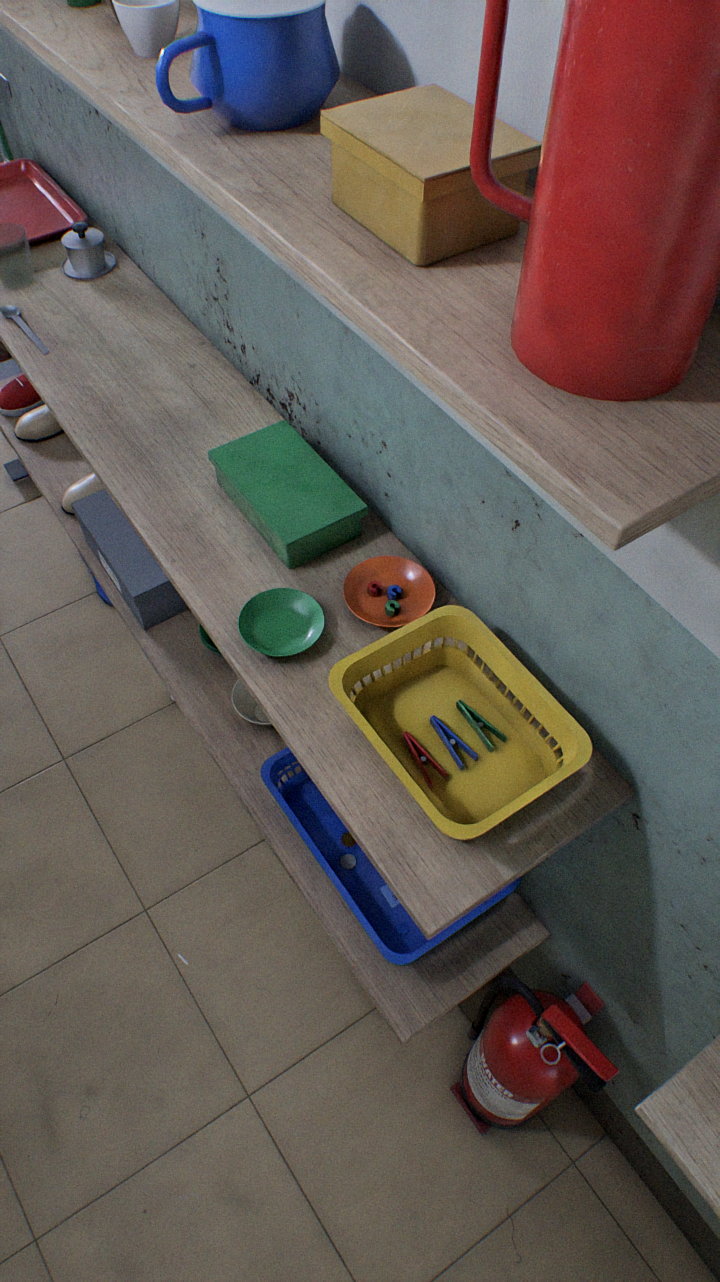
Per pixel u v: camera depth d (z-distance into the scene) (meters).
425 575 1.046
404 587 1.053
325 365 1.060
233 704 1.430
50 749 1.888
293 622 1.018
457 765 0.908
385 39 0.699
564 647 0.895
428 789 0.892
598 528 0.445
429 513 1.009
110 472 1.168
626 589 0.768
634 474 0.453
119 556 1.555
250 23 0.619
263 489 1.078
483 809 0.880
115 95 0.729
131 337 1.353
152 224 1.333
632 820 0.935
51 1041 1.532
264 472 1.097
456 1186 1.412
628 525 0.431
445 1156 1.439
